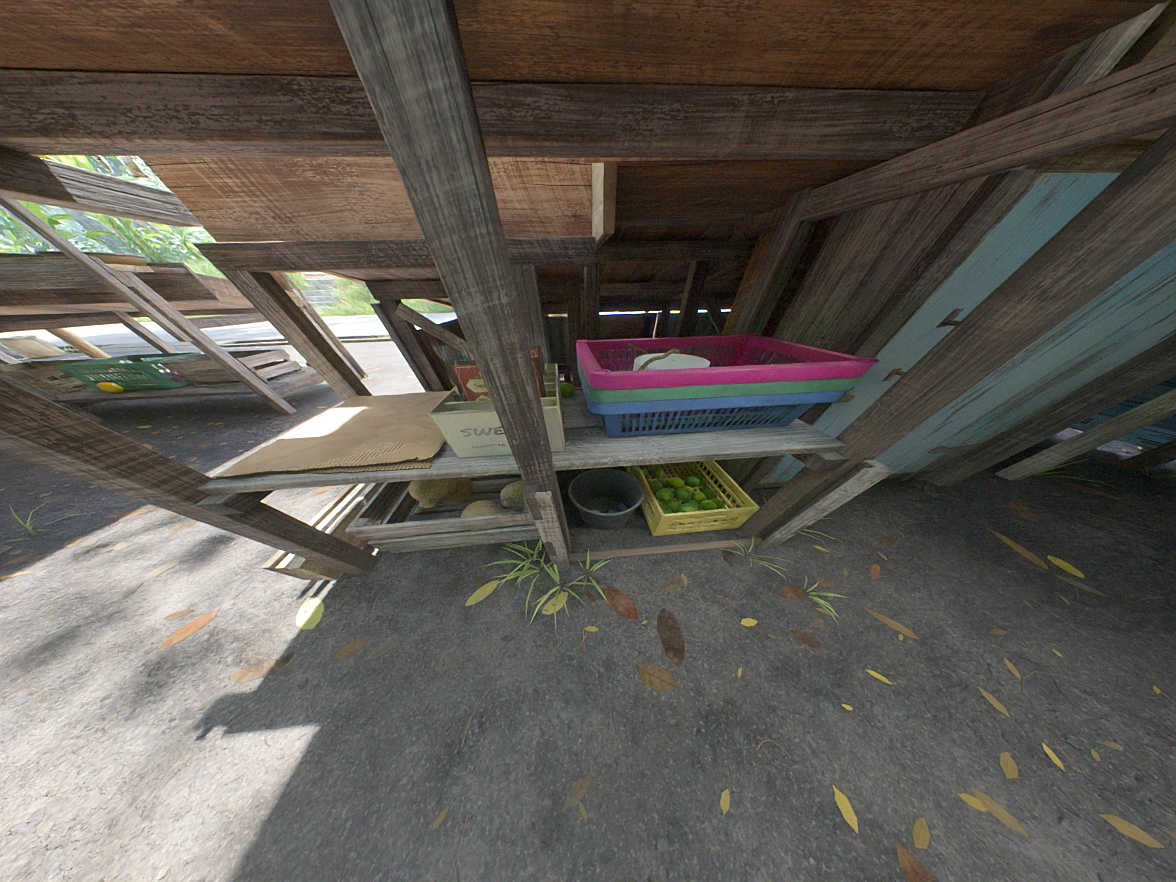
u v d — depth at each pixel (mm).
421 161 143
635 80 261
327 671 483
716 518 665
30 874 318
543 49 225
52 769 389
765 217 606
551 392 433
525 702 441
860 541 699
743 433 471
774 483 870
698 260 822
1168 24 226
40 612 587
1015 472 883
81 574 667
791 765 377
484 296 196
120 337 4585
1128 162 299
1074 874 303
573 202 462
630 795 357
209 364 1413
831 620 537
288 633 539
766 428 486
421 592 607
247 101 251
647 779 369
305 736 412
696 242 782
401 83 123
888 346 445
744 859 316
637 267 1024
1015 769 368
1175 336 484
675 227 718
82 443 288
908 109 292
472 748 398
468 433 379
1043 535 702
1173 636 500
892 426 370
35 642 536
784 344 489
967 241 331
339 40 212
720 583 609
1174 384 902
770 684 453
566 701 441
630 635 522
